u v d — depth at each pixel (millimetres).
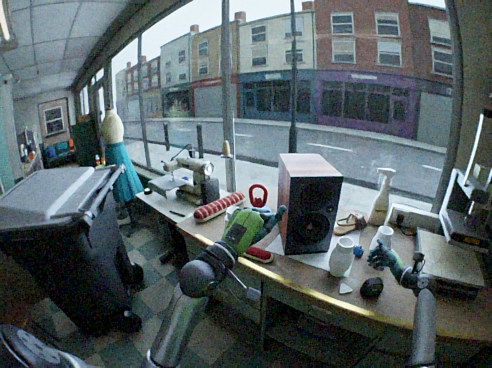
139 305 1345
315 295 570
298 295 602
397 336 426
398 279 447
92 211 737
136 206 2060
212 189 1425
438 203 790
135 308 1308
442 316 363
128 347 964
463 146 615
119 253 1264
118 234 1289
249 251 753
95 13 1432
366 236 830
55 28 1278
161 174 2382
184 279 324
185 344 312
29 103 3892
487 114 318
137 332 1104
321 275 650
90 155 4020
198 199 1413
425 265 512
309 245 739
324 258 729
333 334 770
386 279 582
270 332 875
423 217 782
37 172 962
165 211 1346
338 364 651
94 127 3953
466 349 241
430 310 301
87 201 844
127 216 2645
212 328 1234
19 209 551
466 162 620
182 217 1280
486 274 411
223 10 1187
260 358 1013
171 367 291
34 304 869
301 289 599
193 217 1024
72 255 717
